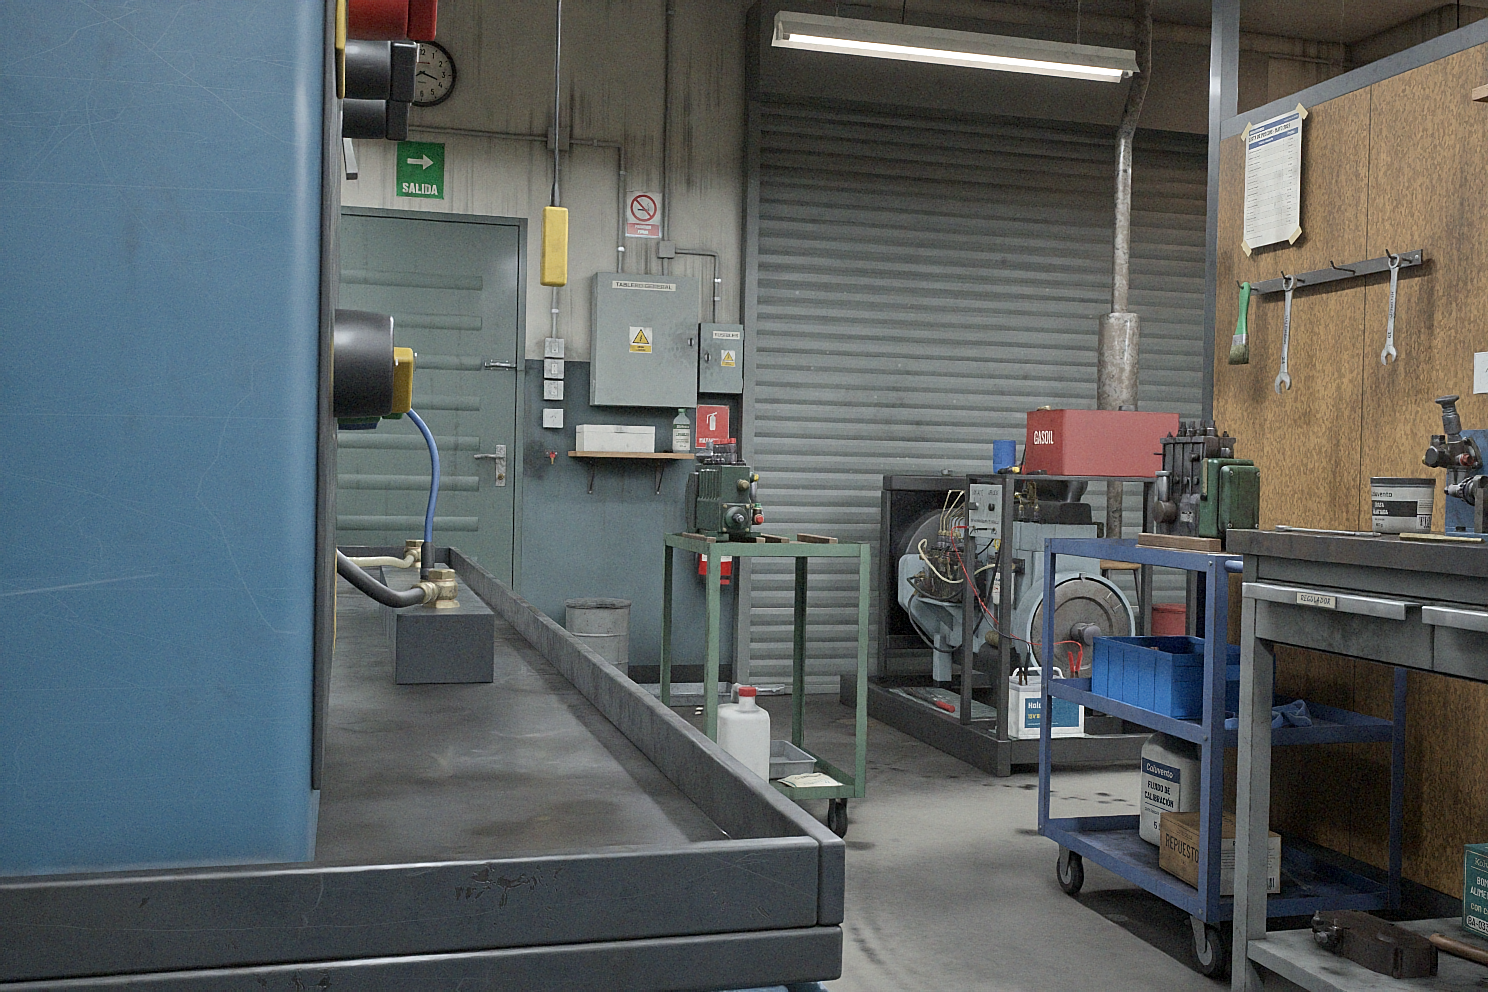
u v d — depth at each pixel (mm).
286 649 458
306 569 463
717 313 6304
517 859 469
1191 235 6927
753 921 491
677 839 613
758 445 6331
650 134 6227
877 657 6492
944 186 6583
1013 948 2981
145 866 447
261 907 447
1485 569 1916
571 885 474
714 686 3673
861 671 3781
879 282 6488
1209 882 2770
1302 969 2301
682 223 6274
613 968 478
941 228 6581
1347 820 3130
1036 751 4732
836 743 5225
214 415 450
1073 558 5170
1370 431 3080
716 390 6203
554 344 6091
